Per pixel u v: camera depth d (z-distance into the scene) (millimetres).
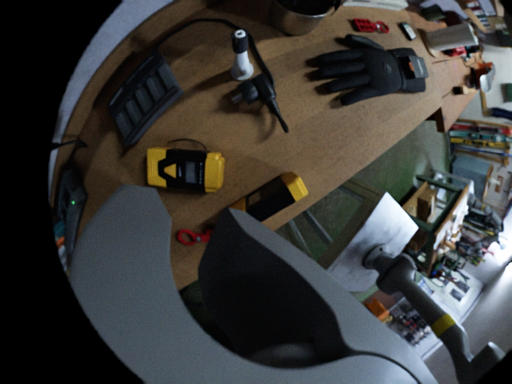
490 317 709
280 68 212
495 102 1019
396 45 268
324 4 154
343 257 381
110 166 130
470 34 161
